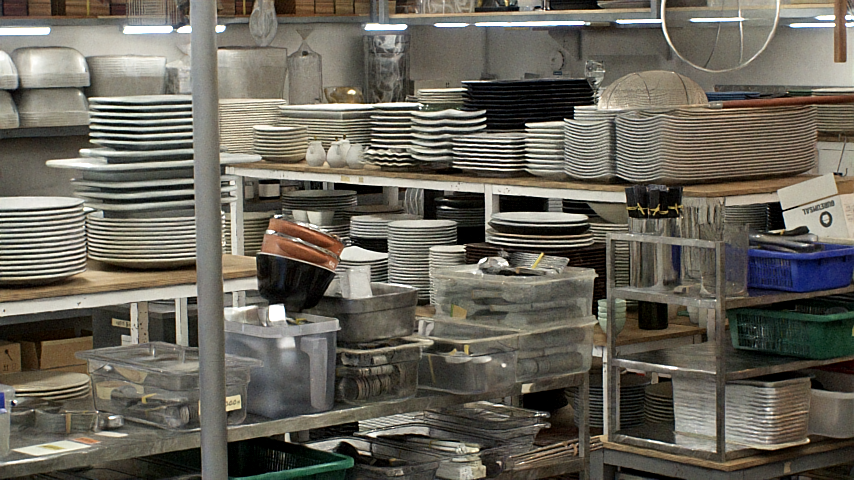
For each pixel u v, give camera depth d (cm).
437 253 567.3
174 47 1068.4
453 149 616.0
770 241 482.2
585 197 566.1
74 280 412.5
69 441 356.7
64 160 434.1
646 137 548.6
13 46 1010.1
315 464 388.1
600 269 547.0
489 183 594.8
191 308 740.3
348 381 390.0
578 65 1147.1
